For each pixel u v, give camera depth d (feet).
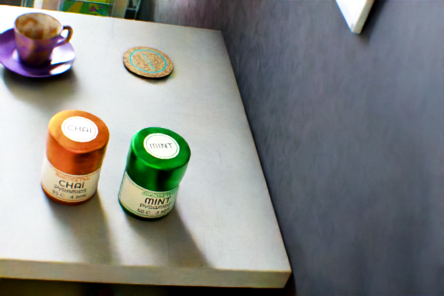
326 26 3.604
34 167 3.789
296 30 3.935
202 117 4.398
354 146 3.261
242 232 3.841
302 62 3.836
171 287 5.283
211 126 4.362
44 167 3.611
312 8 3.767
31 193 3.664
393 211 2.920
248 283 3.743
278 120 4.073
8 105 4.057
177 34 4.927
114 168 3.930
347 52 3.384
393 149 2.958
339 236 3.322
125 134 4.132
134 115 4.261
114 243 3.581
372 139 3.119
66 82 4.313
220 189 4.020
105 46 4.643
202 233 3.768
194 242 3.714
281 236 3.892
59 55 4.420
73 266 3.452
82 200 3.671
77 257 3.465
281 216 3.935
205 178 4.050
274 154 4.089
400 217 2.869
